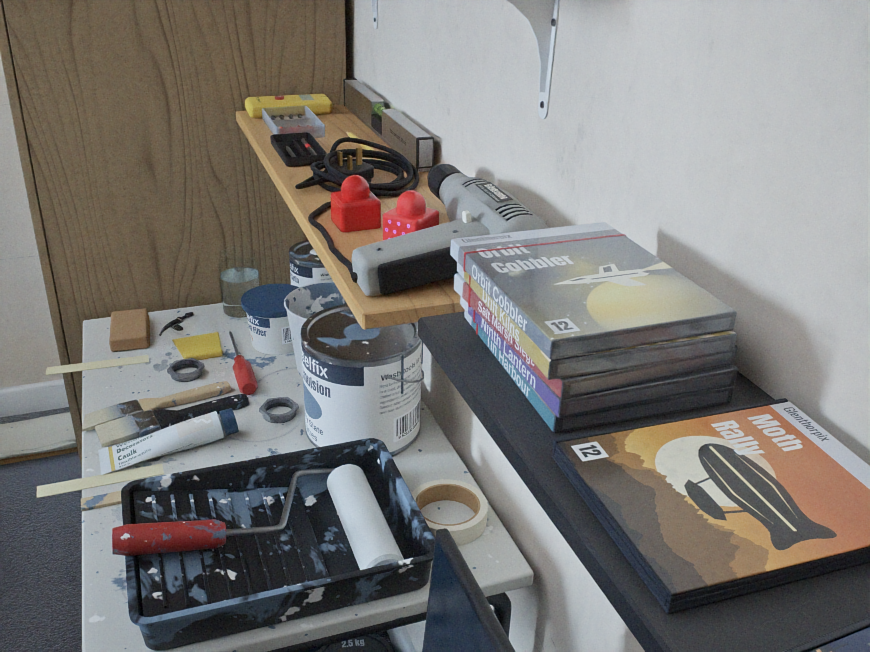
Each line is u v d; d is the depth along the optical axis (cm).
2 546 203.1
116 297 155.9
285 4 143.4
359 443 112.6
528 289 57.5
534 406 57.3
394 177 114.3
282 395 132.7
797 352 57.0
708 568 42.3
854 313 51.8
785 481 48.7
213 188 153.1
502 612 102.1
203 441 118.9
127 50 138.2
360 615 93.5
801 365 56.8
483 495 108.4
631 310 55.0
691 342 54.7
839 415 54.1
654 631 40.5
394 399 115.4
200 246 157.1
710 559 42.9
